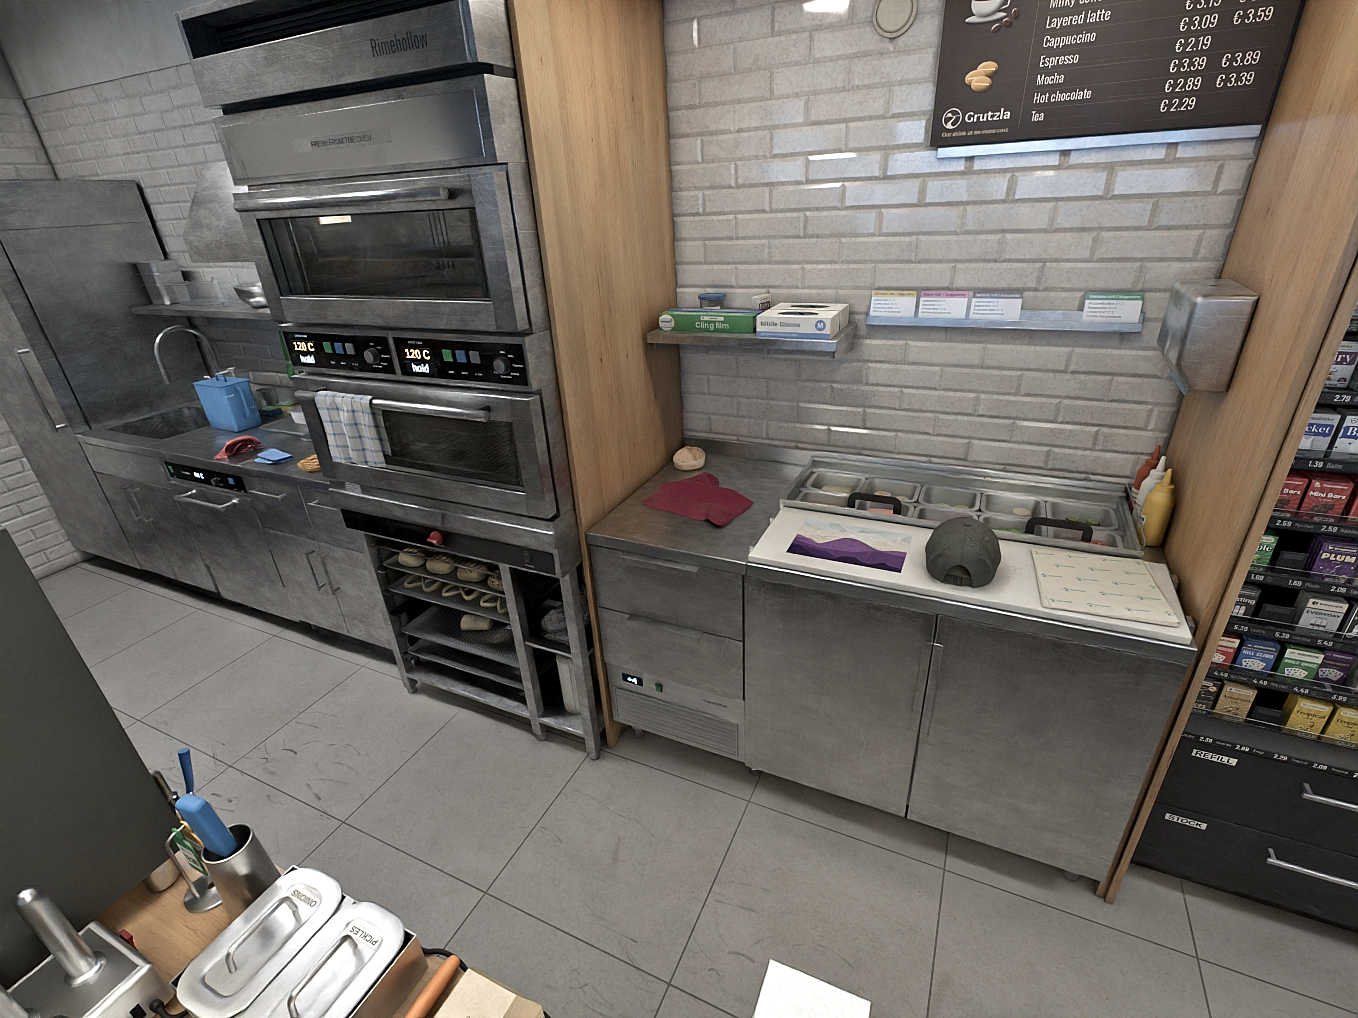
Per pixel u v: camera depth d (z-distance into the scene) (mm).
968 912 1772
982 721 1640
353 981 738
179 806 790
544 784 2234
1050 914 1756
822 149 1883
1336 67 1177
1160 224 1631
